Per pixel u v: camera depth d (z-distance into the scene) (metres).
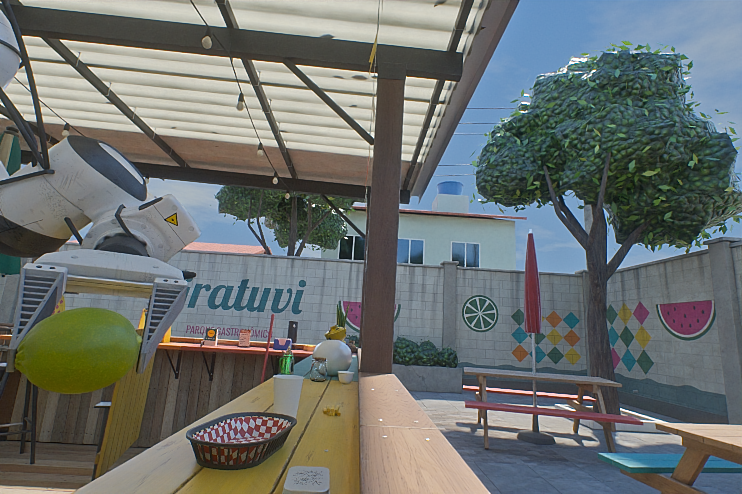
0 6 2.075
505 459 3.908
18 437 3.580
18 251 0.483
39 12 2.075
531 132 6.986
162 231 0.489
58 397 3.656
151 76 2.769
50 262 0.381
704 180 5.785
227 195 12.228
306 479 0.556
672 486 2.299
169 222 0.487
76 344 0.263
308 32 2.165
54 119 3.575
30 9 2.077
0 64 0.507
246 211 12.291
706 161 5.763
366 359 1.729
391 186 1.894
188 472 0.611
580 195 6.772
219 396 3.703
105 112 3.295
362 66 2.080
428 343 8.432
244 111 3.105
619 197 6.344
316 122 3.130
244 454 0.638
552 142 6.777
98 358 0.269
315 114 2.992
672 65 5.916
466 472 0.538
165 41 2.062
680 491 2.250
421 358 8.197
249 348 3.570
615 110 5.760
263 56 2.080
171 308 0.374
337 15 2.018
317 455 0.727
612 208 6.349
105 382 0.278
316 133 3.299
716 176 5.714
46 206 0.475
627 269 8.113
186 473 0.606
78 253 0.409
